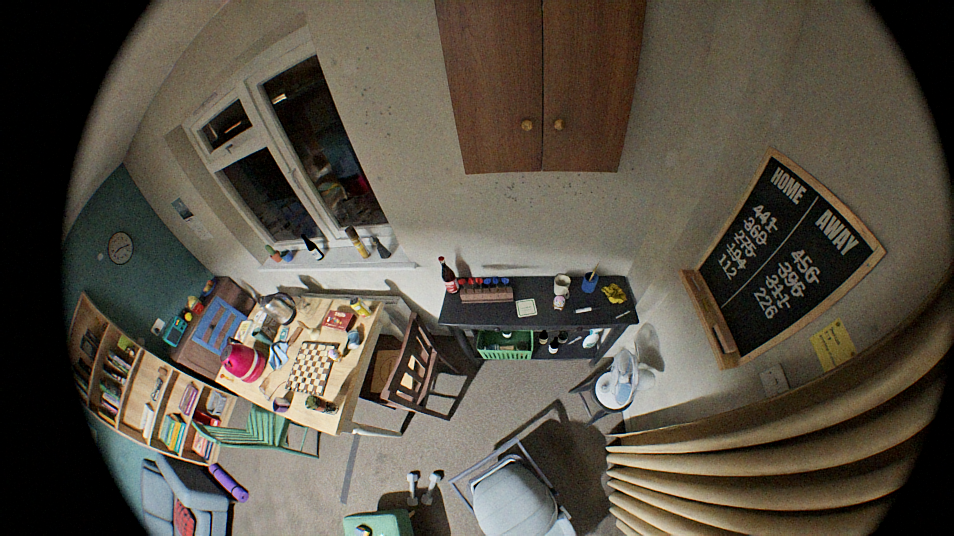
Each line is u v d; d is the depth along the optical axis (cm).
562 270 122.6
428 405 154.5
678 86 52.6
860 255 20.2
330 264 125.6
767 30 22.7
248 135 74.8
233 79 50.8
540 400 154.1
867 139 14.0
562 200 89.5
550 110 57.9
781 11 17.4
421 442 136.8
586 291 115.6
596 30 40.7
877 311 15.9
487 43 45.0
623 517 83.1
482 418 147.8
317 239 135.3
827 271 28.6
